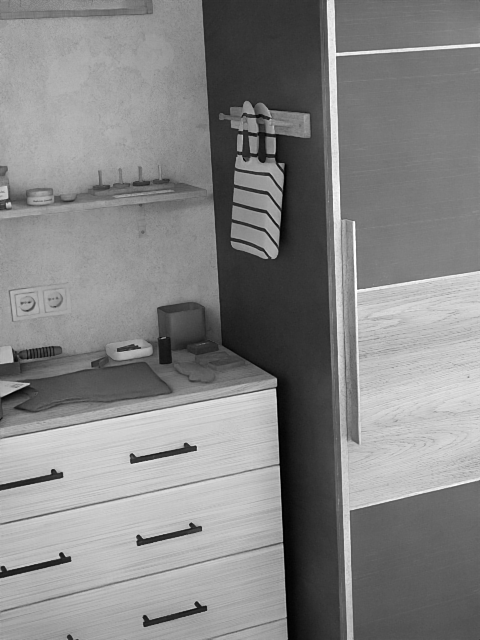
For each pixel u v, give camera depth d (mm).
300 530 2697
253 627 2688
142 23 2749
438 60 2377
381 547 2582
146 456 2441
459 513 2653
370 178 2371
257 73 2547
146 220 2858
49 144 2719
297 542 2724
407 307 2475
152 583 2552
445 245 2481
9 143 2680
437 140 2417
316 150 2330
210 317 2986
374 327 2451
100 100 2747
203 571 2599
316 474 2564
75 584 2475
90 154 2764
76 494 2432
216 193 2887
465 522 2666
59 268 2793
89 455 2425
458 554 2677
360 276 2410
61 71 2694
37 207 2569
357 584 2576
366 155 2355
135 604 2546
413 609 2657
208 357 2711
